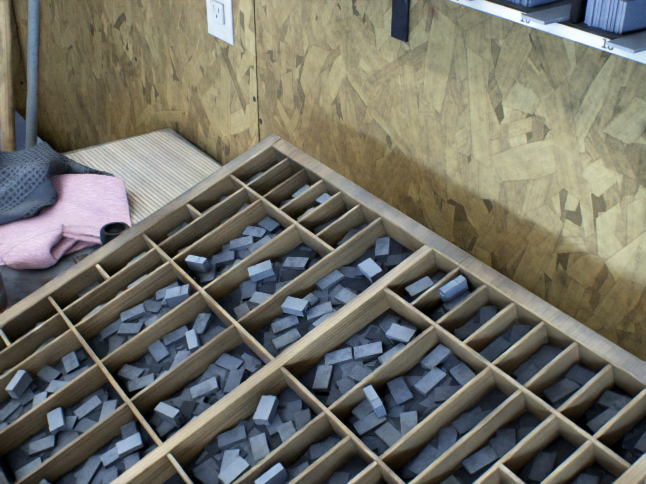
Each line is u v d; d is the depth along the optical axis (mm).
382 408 662
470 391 651
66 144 1989
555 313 670
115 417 733
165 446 686
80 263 892
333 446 662
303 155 919
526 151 795
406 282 759
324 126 1066
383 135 970
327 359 728
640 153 692
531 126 781
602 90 706
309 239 834
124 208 1167
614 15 509
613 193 726
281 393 725
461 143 866
